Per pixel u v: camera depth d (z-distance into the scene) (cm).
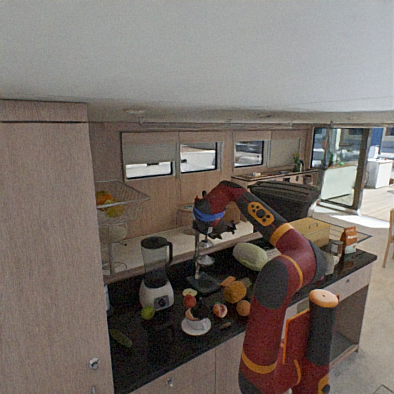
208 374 131.0
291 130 634.6
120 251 418.6
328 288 180.0
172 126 202.2
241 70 28.6
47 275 71.2
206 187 531.7
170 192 489.5
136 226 466.1
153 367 112.6
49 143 65.4
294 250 79.3
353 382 205.2
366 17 14.6
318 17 14.6
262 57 23.2
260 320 74.6
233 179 557.2
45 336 74.1
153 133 442.4
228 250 201.9
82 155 70.0
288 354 83.4
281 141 621.3
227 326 134.9
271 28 16.3
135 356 118.0
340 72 29.6
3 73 30.4
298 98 57.8
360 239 462.2
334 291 185.6
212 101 65.1
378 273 356.7
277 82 36.5
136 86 40.3
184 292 163.0
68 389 80.9
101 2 12.8
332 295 84.0
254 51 21.3
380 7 13.4
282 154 631.5
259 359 77.5
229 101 65.1
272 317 72.5
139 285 165.9
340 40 18.5
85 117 68.8
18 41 18.8
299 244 82.0
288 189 295.6
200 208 103.0
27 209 65.7
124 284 160.1
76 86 40.4
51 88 42.6
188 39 18.3
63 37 17.9
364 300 220.1
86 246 75.3
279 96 53.9
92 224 75.0
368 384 203.6
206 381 131.3
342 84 38.2
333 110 102.7
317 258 77.6
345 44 19.4
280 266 71.4
